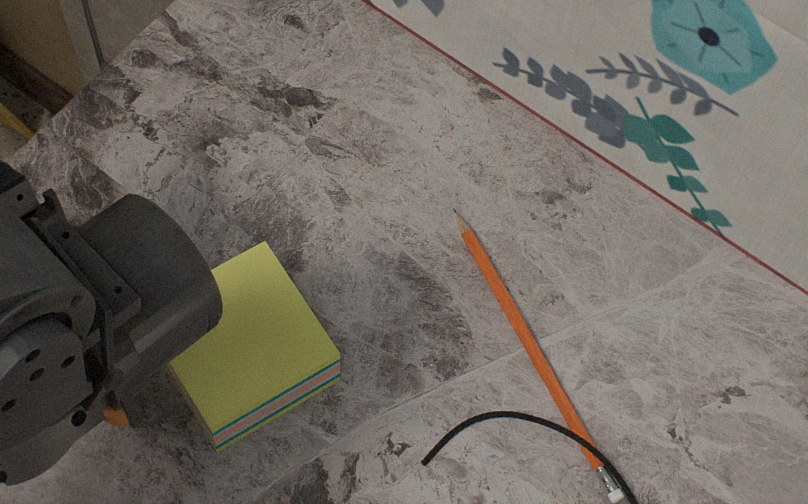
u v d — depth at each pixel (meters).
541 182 0.803
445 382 0.747
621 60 0.725
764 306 0.773
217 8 0.848
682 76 0.701
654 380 0.752
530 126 0.819
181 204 0.788
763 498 0.725
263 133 0.810
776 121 0.679
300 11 0.849
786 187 0.714
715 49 0.668
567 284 0.775
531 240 0.786
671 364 0.756
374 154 0.807
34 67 1.811
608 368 0.754
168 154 0.802
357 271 0.774
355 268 0.775
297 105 0.820
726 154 0.727
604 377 0.751
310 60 0.834
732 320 0.769
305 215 0.788
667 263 0.783
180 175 0.796
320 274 0.772
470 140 0.813
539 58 0.774
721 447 0.736
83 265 0.501
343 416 0.737
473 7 0.778
